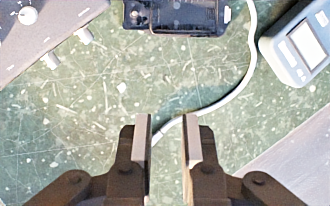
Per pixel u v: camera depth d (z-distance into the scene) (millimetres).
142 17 343
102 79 356
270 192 137
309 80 377
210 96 385
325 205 1428
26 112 346
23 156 354
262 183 140
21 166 355
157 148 384
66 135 359
